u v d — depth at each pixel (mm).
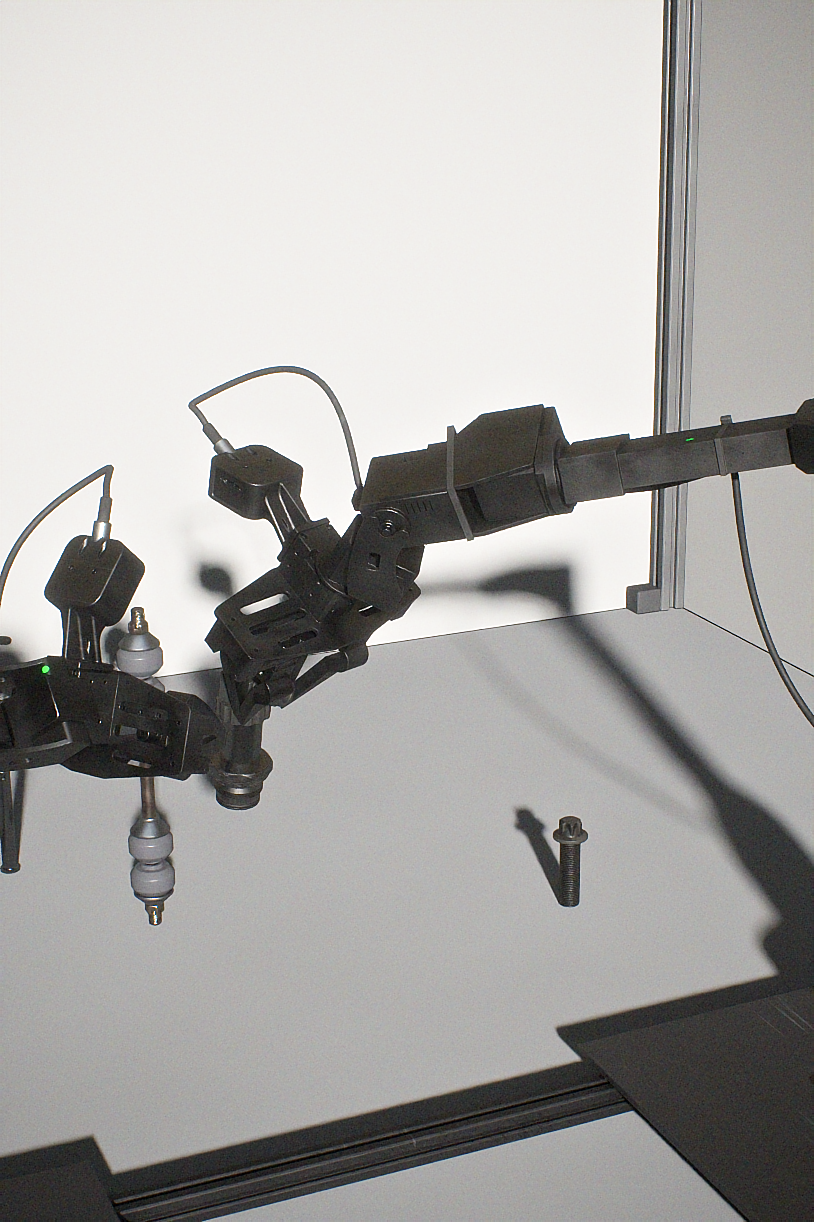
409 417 2038
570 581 2173
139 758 1187
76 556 1174
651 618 2174
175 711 1154
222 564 2000
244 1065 1276
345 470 2026
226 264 1913
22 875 1556
